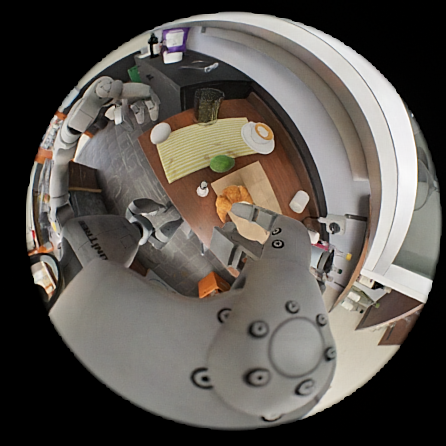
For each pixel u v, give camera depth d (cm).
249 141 31.4
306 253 5.4
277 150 37.2
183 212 29.7
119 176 70.0
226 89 19.7
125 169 72.1
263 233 40.1
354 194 21.1
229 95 24.3
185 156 26.6
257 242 16.5
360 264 12.9
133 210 37.0
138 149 73.4
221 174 31.6
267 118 30.8
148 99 6.3
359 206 20.7
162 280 109.7
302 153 33.2
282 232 6.9
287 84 10.9
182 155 26.2
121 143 57.5
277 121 28.8
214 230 10.1
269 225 12.4
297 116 21.4
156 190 94.7
